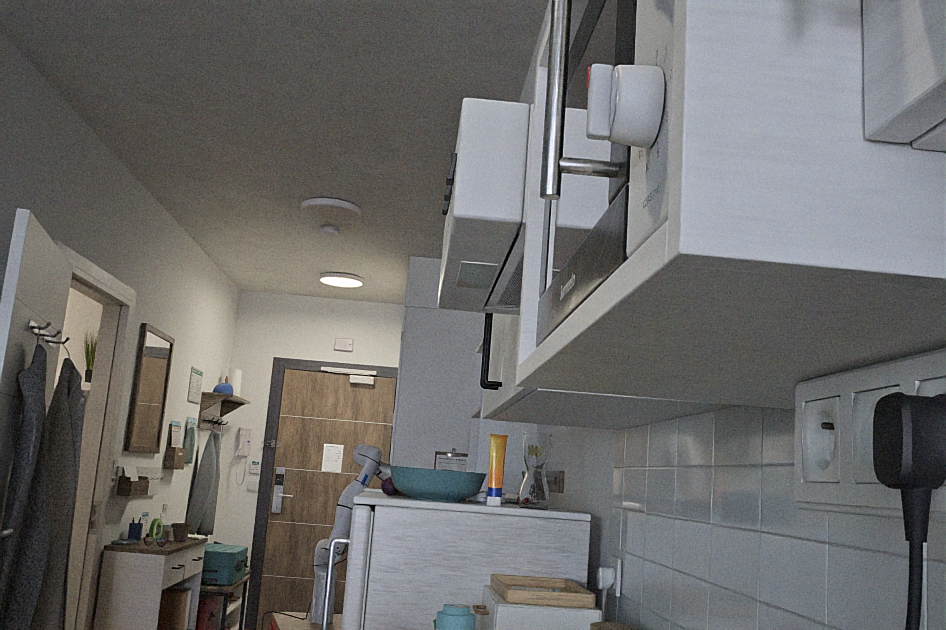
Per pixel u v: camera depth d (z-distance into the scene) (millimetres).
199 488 6207
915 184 337
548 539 2104
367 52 2972
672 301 409
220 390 6435
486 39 2822
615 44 547
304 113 3534
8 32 3005
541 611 1758
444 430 5557
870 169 337
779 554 1140
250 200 4781
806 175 334
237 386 6801
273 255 6021
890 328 432
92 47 3079
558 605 1779
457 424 5569
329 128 3672
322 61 3064
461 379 5621
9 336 2757
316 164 4127
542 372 712
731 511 1325
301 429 7176
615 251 495
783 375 624
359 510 2086
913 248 332
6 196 3151
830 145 337
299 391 7229
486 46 2868
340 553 3628
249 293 7354
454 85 3176
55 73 3318
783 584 1119
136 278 4679
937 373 455
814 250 329
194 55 3088
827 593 1001
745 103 338
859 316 410
